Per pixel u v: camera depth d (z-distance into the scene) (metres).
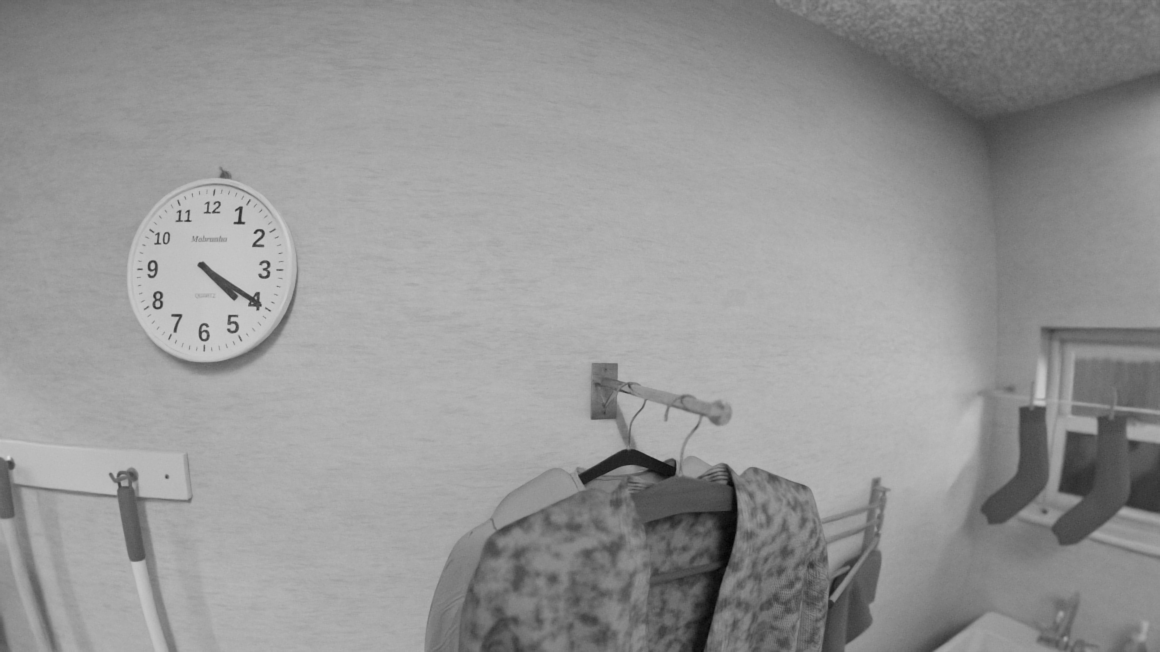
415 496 0.648
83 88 0.437
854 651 1.014
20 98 0.390
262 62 0.544
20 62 0.379
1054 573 0.925
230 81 0.530
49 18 0.389
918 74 1.016
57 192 0.438
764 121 0.842
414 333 0.643
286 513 0.584
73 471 0.449
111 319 0.487
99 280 0.477
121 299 0.492
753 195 0.832
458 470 0.669
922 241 1.028
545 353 0.709
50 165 0.429
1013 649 0.896
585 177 0.721
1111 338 0.902
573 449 0.728
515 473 0.698
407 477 0.644
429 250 0.647
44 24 0.387
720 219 0.808
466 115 0.655
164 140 0.501
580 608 0.448
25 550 0.415
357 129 0.602
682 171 0.780
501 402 0.688
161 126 0.497
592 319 0.732
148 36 0.470
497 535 0.451
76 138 0.443
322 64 0.577
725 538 0.585
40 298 0.437
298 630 0.584
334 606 0.605
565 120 0.707
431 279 0.649
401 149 0.626
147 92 0.482
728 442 0.827
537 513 0.467
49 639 0.417
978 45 0.816
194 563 0.531
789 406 0.875
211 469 0.545
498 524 0.579
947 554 1.149
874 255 0.957
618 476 0.657
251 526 0.565
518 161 0.685
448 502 0.664
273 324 0.544
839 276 0.915
